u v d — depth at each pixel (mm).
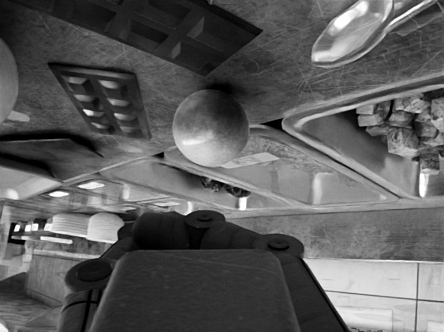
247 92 269
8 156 502
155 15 178
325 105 272
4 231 1820
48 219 1304
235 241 85
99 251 1353
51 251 1827
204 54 215
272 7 177
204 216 94
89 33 208
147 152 435
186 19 186
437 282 576
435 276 580
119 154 452
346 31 176
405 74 223
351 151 386
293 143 356
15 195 767
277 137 344
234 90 267
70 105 314
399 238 610
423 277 592
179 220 93
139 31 194
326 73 233
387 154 449
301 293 66
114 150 437
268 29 195
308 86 252
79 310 68
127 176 580
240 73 243
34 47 224
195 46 210
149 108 310
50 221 1288
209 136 245
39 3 171
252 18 187
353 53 163
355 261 682
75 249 1521
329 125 352
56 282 1703
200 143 248
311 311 61
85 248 1449
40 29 205
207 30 189
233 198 750
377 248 633
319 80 242
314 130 335
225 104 249
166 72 249
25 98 304
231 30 192
